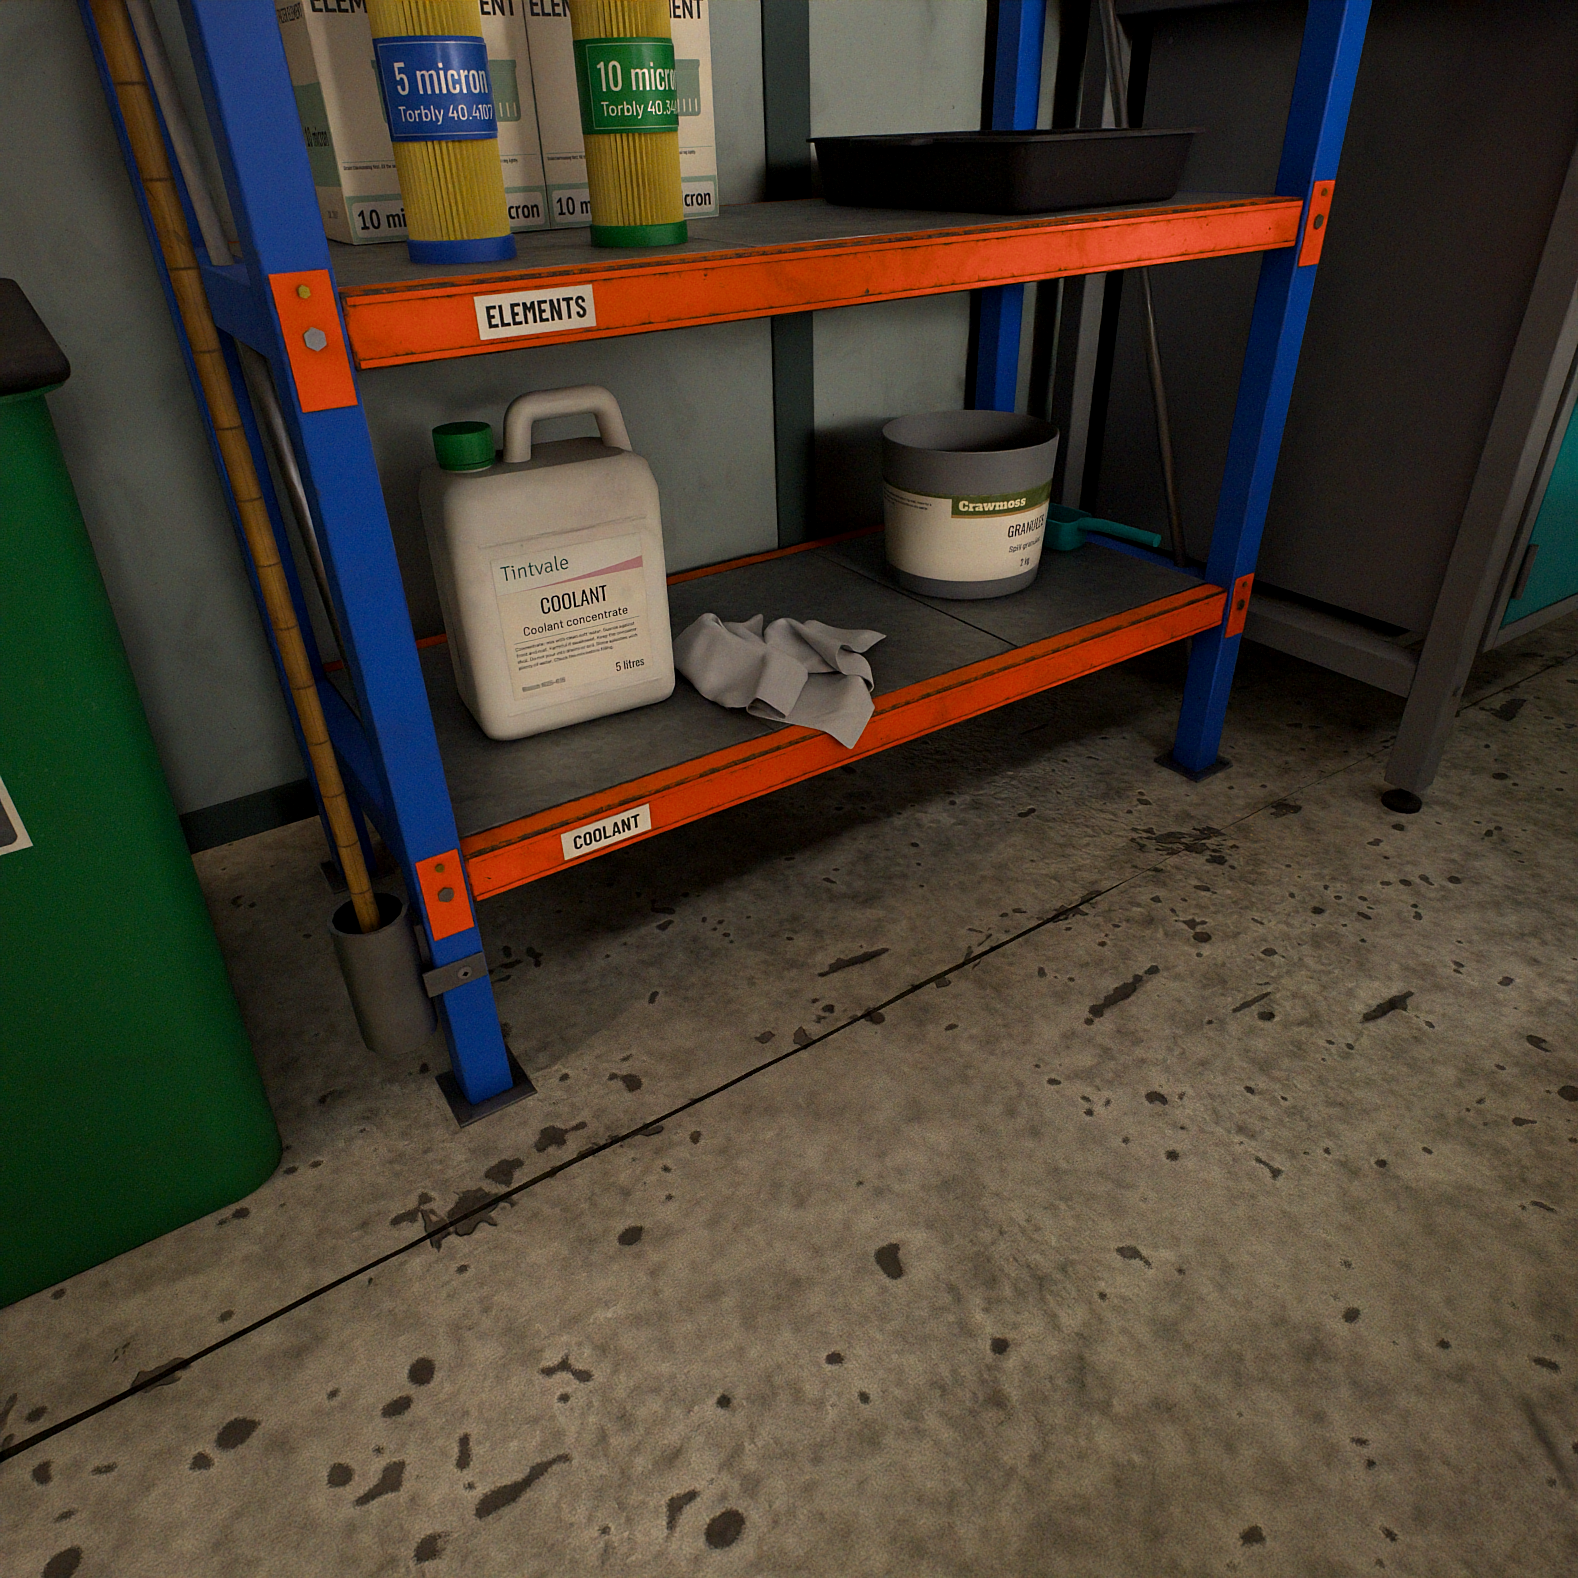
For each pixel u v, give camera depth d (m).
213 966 0.790
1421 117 1.104
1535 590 1.226
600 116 0.774
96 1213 0.811
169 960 0.753
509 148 0.918
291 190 0.601
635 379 1.257
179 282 0.602
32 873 0.676
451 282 0.670
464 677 1.006
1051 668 1.153
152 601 1.075
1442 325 1.148
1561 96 1.006
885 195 1.067
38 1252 0.798
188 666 1.119
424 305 0.667
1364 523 1.282
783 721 1.022
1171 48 1.297
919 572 1.263
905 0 1.246
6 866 0.665
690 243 0.830
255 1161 0.875
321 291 0.628
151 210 0.586
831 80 1.237
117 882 0.708
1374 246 1.179
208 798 1.187
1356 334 1.223
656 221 0.813
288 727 1.203
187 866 0.752
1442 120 1.090
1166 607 1.233
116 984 0.739
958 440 1.344
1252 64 1.225
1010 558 1.241
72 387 0.969
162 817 0.719
